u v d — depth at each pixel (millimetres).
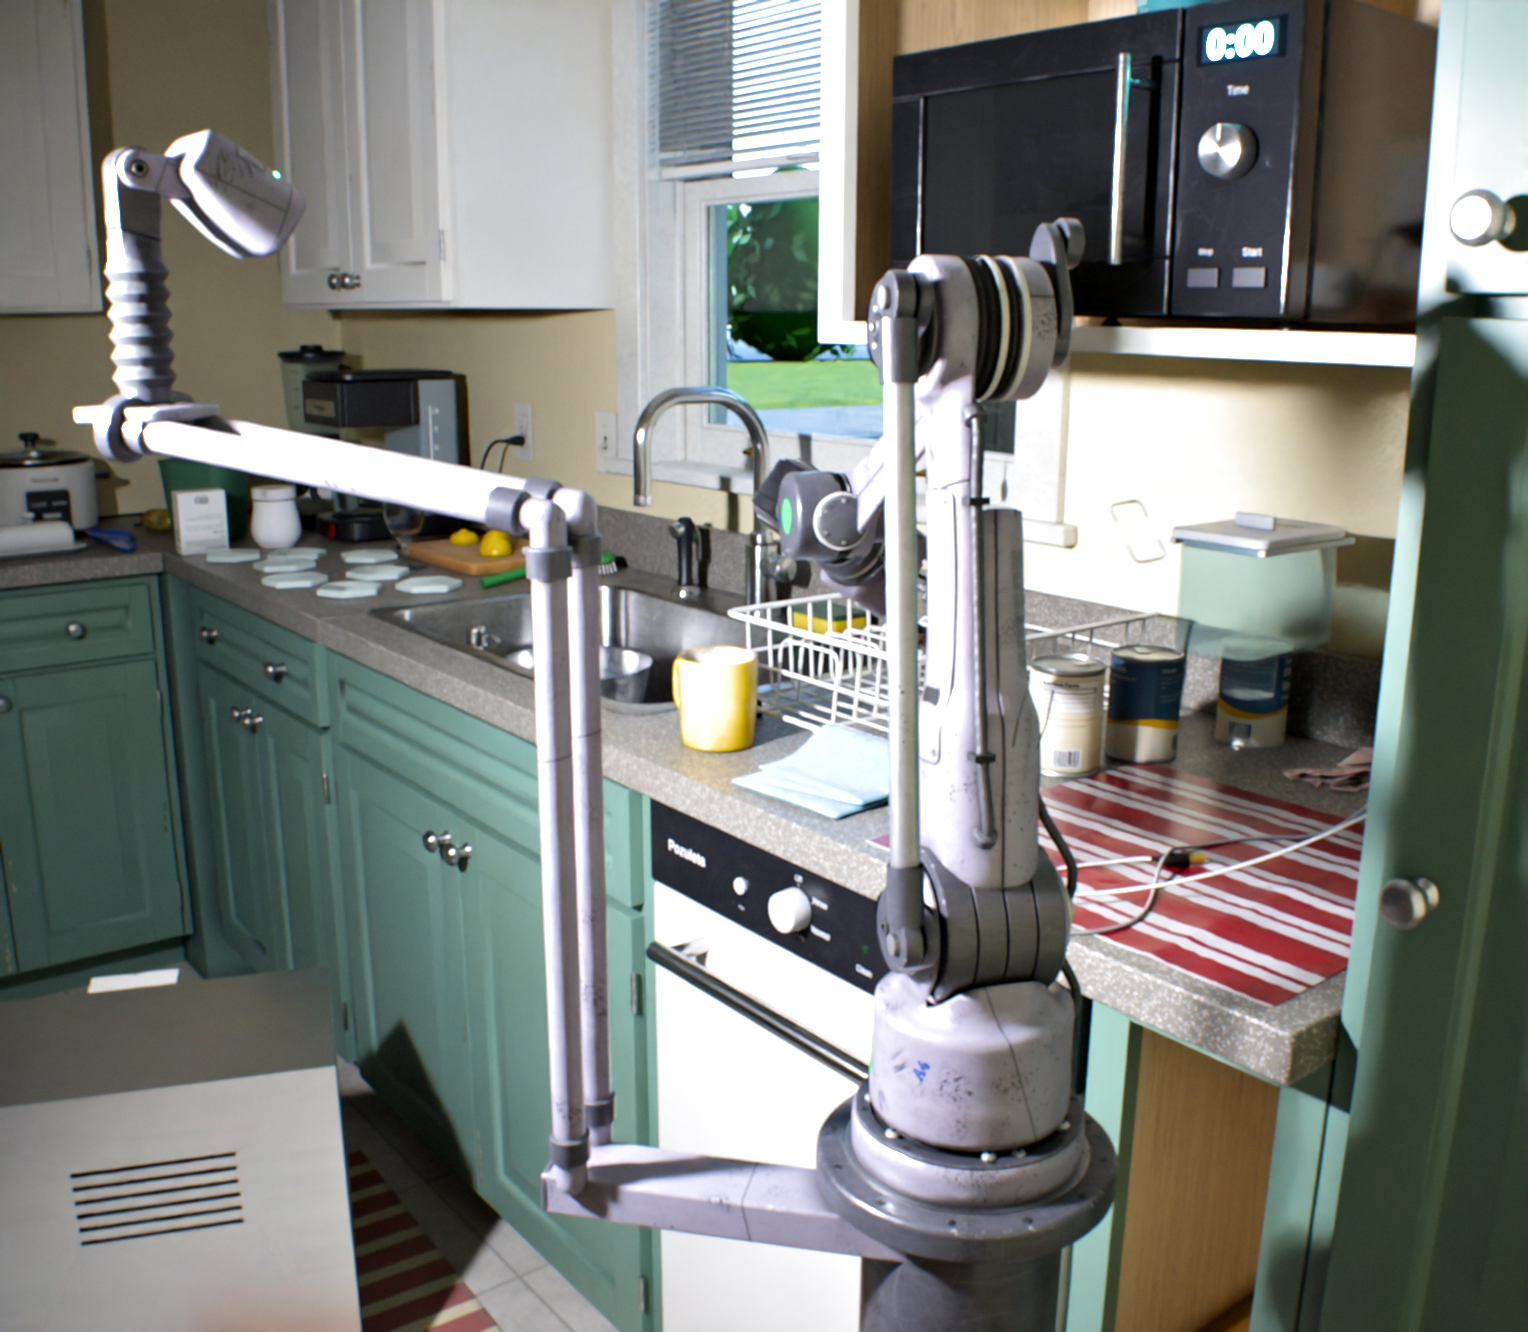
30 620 2647
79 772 2749
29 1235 1577
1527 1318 844
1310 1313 992
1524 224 758
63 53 2721
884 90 1494
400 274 2472
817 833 1271
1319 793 1387
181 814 2916
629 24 2364
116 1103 1575
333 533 2843
